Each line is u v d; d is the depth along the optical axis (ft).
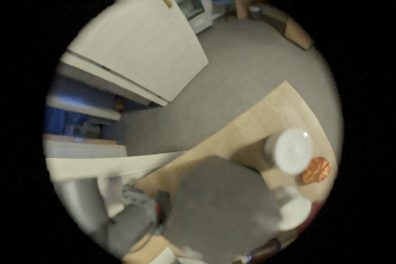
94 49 1.085
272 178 0.407
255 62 3.000
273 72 2.630
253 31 3.026
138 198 0.376
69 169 0.410
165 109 4.793
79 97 4.143
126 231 0.186
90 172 0.613
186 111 4.185
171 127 4.440
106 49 1.323
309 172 0.263
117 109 7.297
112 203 0.639
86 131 8.637
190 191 0.193
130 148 5.978
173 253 0.591
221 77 3.646
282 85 0.432
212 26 4.356
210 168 0.333
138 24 1.320
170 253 0.572
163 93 3.919
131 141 5.998
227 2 2.384
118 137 7.279
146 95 3.640
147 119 5.389
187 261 0.434
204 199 0.175
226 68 3.586
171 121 4.490
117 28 1.083
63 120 11.036
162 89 3.721
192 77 4.216
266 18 2.533
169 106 4.695
